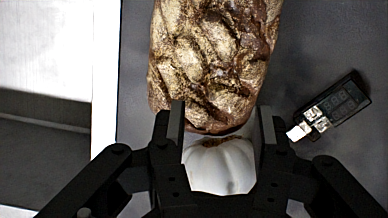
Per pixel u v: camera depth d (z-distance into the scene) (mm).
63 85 686
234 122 385
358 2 419
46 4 642
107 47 471
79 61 667
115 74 481
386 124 458
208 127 388
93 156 524
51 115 709
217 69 359
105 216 211
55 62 674
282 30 440
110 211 218
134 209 547
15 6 651
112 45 470
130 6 454
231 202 198
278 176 203
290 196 228
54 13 646
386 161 473
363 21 425
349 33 431
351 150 475
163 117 256
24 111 714
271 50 358
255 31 344
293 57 448
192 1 341
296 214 514
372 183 485
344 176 213
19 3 648
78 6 636
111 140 512
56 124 713
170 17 352
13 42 673
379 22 423
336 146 476
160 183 196
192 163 380
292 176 223
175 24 353
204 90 366
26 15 653
